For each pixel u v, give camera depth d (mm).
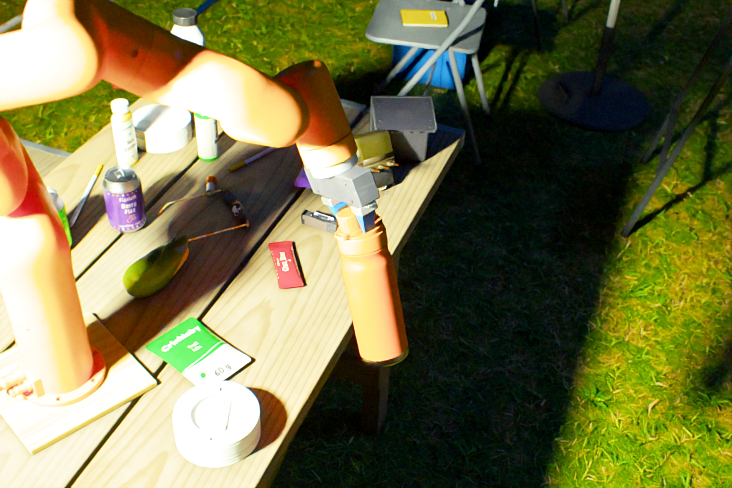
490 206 3011
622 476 2188
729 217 3081
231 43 3755
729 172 3305
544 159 3265
